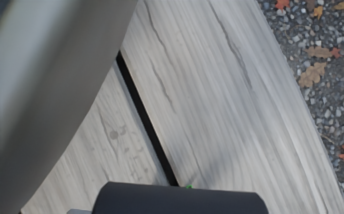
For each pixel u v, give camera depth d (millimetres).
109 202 80
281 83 261
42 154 67
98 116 258
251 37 264
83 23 51
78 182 253
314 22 1119
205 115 258
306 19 1121
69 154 255
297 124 258
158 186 91
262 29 265
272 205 252
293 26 1118
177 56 262
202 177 254
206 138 257
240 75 261
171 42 263
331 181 254
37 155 64
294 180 254
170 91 260
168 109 259
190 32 264
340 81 1100
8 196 62
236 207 81
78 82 65
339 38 1108
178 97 259
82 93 72
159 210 79
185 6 266
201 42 263
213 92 260
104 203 80
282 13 1111
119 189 86
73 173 254
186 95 260
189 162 255
